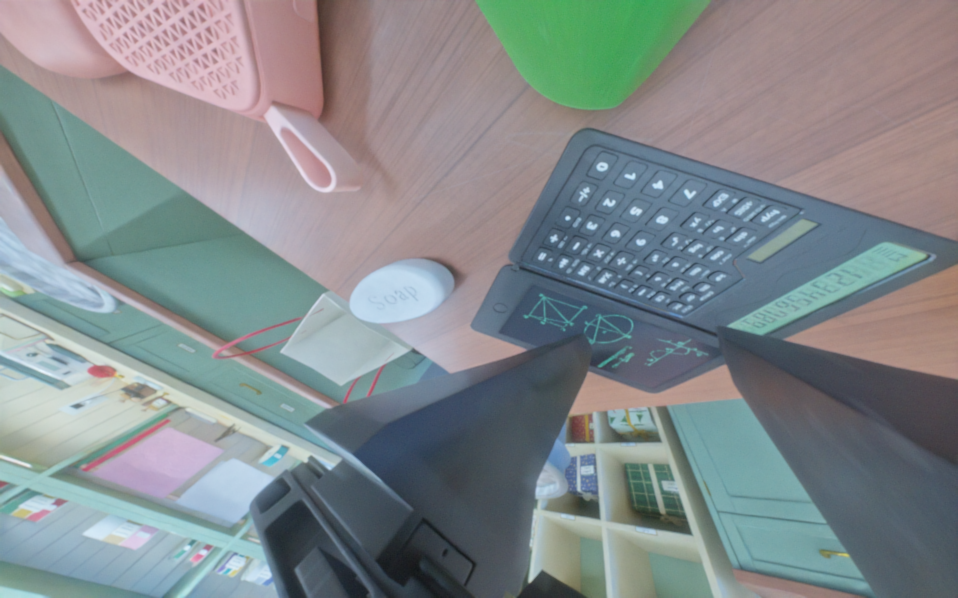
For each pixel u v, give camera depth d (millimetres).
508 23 52
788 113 87
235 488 1229
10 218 284
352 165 128
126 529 975
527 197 129
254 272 500
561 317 170
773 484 749
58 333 889
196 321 401
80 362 1102
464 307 198
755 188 98
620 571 837
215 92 102
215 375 1115
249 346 429
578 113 102
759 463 805
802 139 90
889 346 130
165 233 403
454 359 254
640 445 1076
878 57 75
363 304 187
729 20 78
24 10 111
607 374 197
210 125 151
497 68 99
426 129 121
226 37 87
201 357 1121
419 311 181
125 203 323
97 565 999
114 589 982
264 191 174
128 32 95
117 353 952
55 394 1140
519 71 93
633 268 135
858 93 80
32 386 1114
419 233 162
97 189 289
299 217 182
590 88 74
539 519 1069
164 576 1077
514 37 57
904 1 68
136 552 1065
